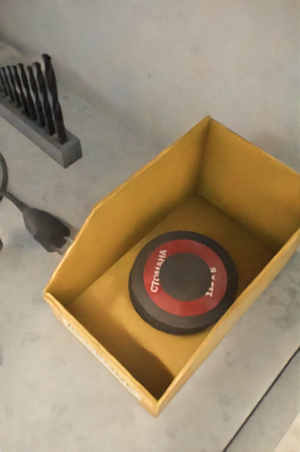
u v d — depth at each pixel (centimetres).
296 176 40.1
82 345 43.3
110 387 41.1
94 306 45.3
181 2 47.4
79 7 61.0
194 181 51.8
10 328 44.0
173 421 39.6
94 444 38.4
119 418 39.6
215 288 43.2
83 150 58.1
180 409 40.2
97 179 55.4
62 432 38.8
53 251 48.5
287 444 53.3
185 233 46.8
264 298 46.9
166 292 42.8
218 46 47.6
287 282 48.0
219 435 39.1
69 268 39.9
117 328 44.0
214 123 43.6
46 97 50.2
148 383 41.1
